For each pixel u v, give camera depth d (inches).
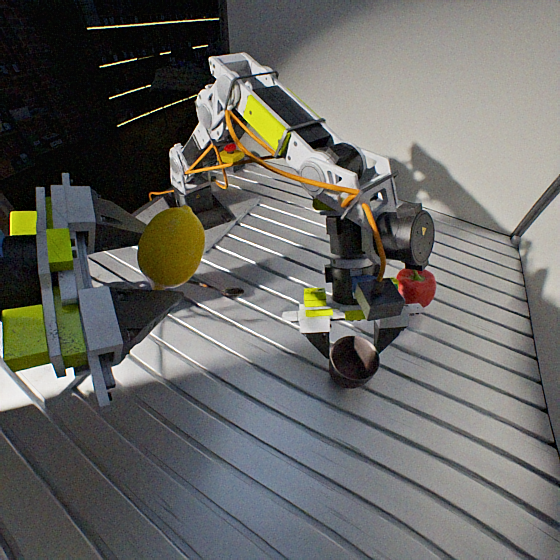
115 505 12.77
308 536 12.01
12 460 14.07
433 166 28.37
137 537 11.96
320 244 27.00
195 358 18.91
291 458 14.66
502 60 20.48
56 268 6.45
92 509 12.65
